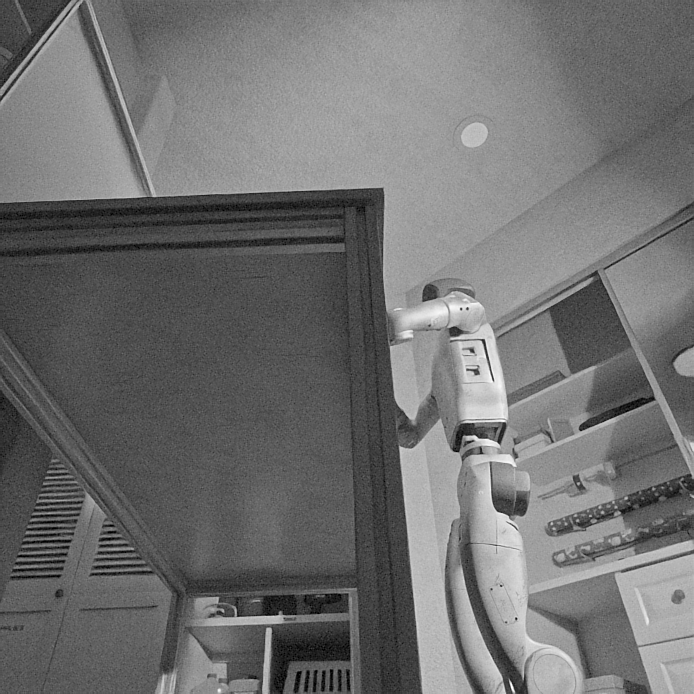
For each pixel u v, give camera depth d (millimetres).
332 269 747
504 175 2717
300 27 2197
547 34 2236
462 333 1299
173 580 1531
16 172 950
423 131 2536
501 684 1006
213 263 734
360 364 514
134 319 810
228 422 1019
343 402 979
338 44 2248
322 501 1271
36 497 1257
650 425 2470
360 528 414
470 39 2244
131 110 2112
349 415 1010
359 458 452
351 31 2212
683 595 1788
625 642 2310
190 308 796
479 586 890
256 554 1505
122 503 1224
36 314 798
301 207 671
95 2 1873
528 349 3356
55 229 670
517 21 2198
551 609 2329
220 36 2192
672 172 2337
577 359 3083
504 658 830
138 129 2017
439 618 2152
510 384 3304
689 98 2447
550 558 2605
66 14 1111
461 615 1076
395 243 3018
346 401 977
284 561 1548
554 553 2581
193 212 673
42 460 1288
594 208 2552
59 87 1105
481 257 2956
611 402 2827
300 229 648
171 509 1286
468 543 933
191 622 2415
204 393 950
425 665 2052
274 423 1025
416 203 2828
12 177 938
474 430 1234
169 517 1318
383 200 666
